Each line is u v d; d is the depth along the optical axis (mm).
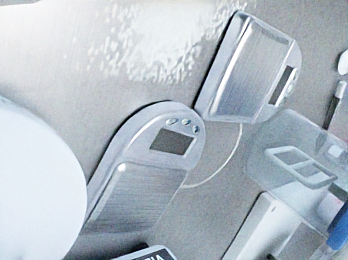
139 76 170
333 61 323
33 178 115
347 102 432
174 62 179
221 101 202
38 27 122
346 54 321
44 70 134
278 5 212
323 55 300
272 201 379
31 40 123
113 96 166
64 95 147
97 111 164
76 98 152
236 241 416
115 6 138
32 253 130
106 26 141
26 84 132
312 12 245
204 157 257
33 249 129
